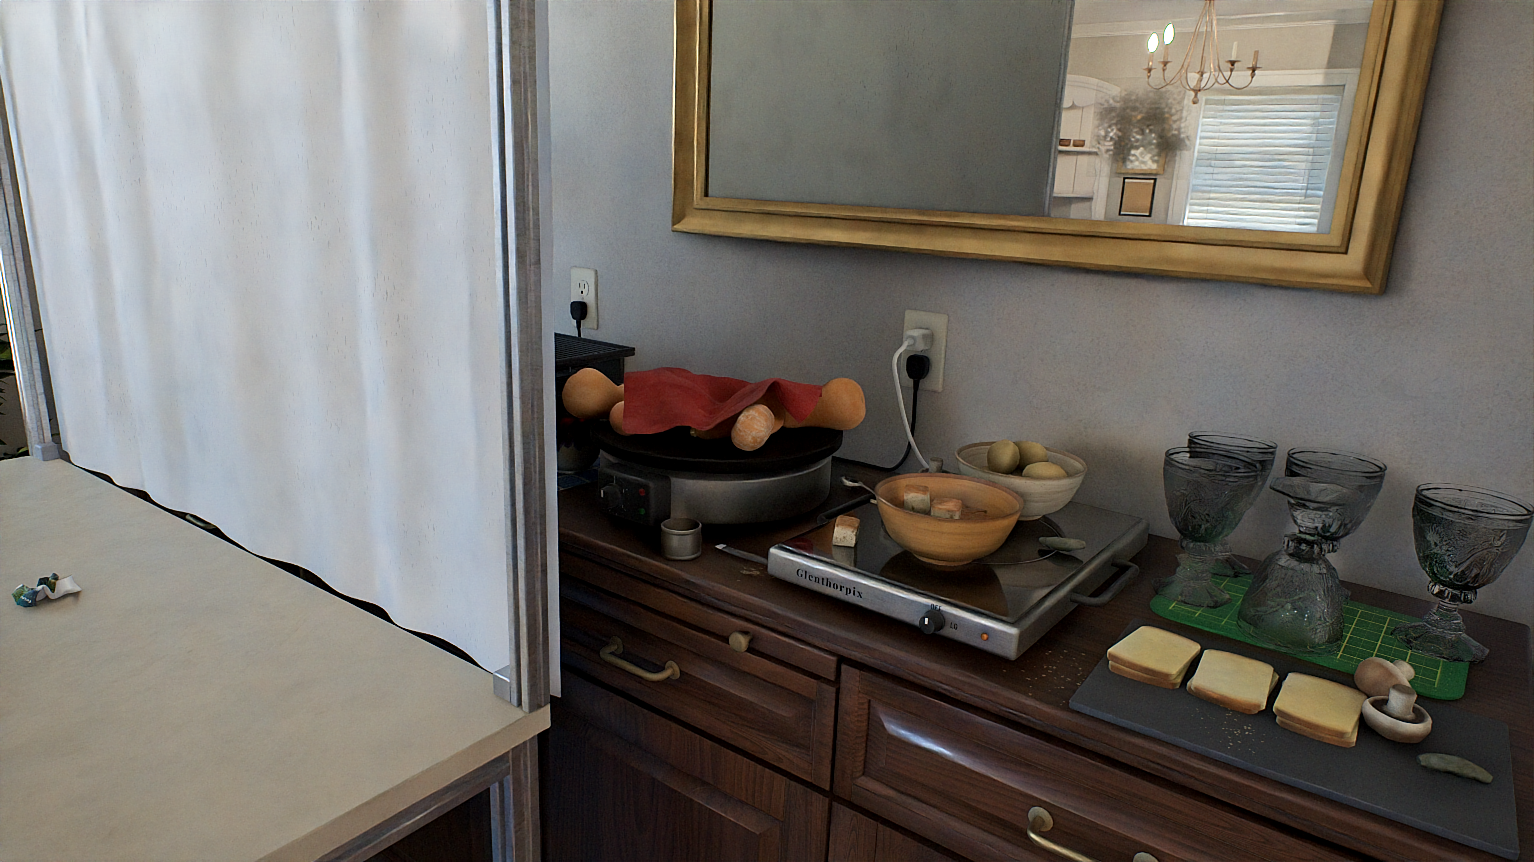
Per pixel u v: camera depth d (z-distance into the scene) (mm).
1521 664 901
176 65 1248
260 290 1242
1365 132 1001
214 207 1252
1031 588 913
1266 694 791
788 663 983
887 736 913
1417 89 960
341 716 976
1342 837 682
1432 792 688
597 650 1168
